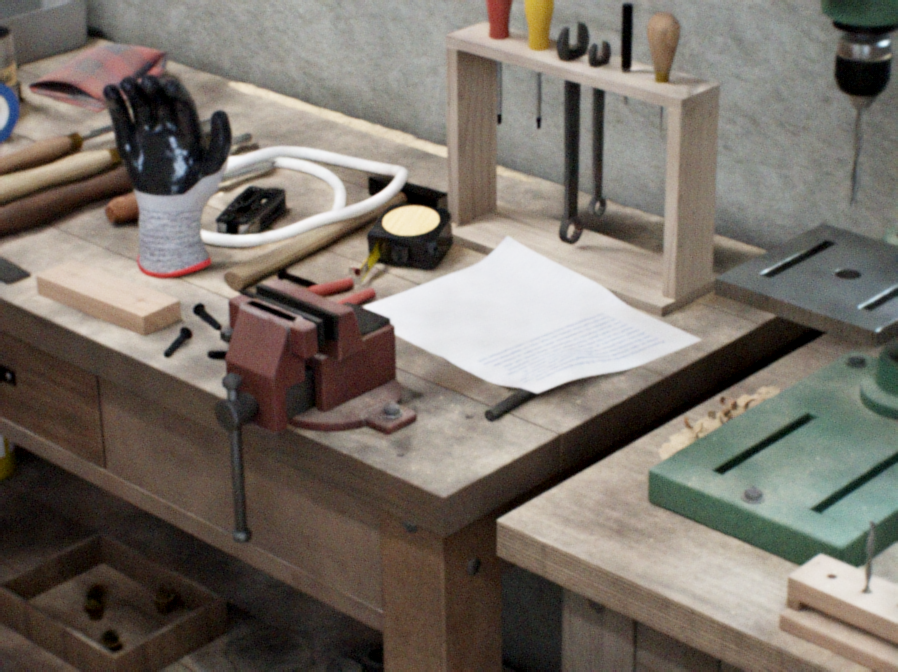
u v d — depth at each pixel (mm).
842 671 1680
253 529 2155
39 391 2340
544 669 2821
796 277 1855
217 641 2901
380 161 2589
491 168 2391
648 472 1965
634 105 2404
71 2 2947
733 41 2282
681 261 2185
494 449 1945
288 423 1991
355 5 2658
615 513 1900
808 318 1802
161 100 2222
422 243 2282
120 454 2275
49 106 2779
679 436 2024
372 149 2626
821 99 2230
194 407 2080
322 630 2923
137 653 2801
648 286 2228
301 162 2556
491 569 2021
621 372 2080
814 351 2183
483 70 2334
